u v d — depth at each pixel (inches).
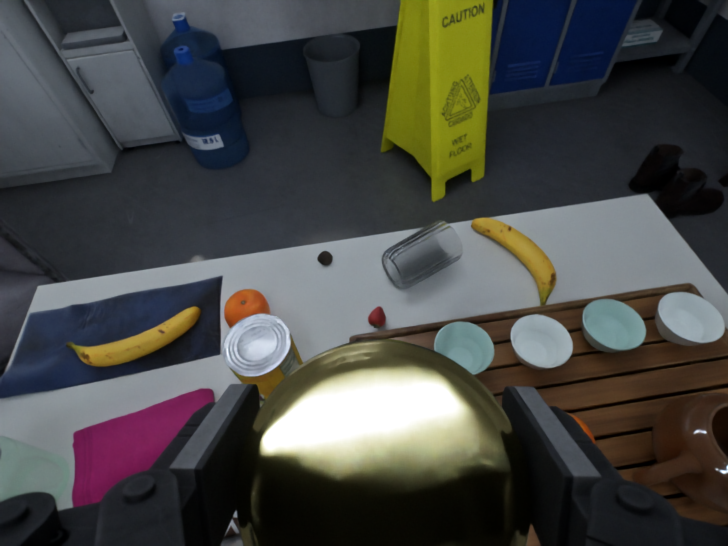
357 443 3.58
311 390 3.68
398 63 59.65
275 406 3.71
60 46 65.46
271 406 3.73
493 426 3.55
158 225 69.08
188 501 3.00
